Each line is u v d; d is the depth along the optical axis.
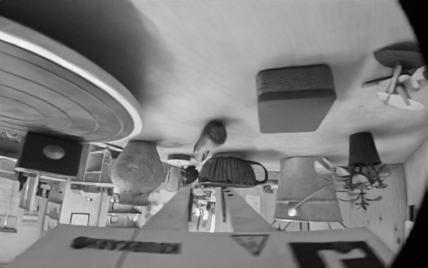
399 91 0.159
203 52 0.177
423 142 0.342
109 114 0.213
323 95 0.167
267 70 0.191
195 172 0.725
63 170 0.324
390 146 0.381
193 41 0.165
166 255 0.072
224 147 0.475
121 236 0.083
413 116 0.247
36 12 0.142
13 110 0.222
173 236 0.083
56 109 0.210
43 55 0.126
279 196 0.513
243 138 0.399
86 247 0.076
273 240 0.077
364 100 0.225
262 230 0.110
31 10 0.140
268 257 0.068
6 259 2.985
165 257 0.071
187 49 0.175
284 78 0.182
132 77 0.223
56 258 0.069
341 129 0.317
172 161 0.589
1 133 2.393
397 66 0.143
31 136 0.303
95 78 0.150
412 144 0.359
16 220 3.249
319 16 0.130
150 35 0.162
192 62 0.191
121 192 0.446
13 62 0.132
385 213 0.503
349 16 0.125
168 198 5.306
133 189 0.433
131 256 0.071
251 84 0.218
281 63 0.181
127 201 0.429
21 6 0.136
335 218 0.430
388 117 0.260
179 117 0.321
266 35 0.152
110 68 0.209
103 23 0.152
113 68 0.209
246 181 0.474
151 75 0.216
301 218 0.442
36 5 0.136
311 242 0.073
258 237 0.080
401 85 0.156
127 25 0.153
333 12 0.125
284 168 0.526
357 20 0.127
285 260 0.066
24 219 3.347
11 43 0.114
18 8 0.137
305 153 0.475
